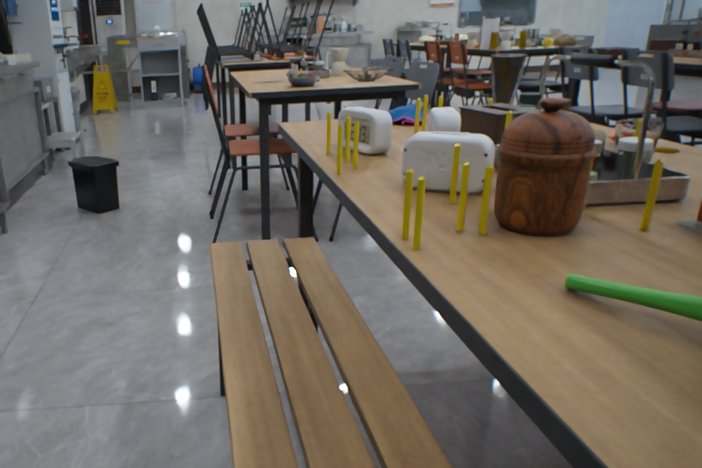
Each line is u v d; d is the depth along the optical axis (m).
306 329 1.194
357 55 9.956
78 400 1.764
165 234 3.164
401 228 0.803
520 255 0.694
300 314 1.257
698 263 0.649
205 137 5.931
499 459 1.448
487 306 0.576
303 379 1.027
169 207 3.644
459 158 0.872
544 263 0.668
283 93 2.552
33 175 4.668
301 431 0.897
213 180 3.842
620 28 10.614
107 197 3.582
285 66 4.662
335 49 3.106
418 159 0.957
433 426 1.576
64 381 1.865
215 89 10.538
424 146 0.946
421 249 0.726
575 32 10.604
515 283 0.622
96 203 3.562
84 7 9.604
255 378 1.037
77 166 3.561
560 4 10.427
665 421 0.405
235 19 10.280
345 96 2.627
